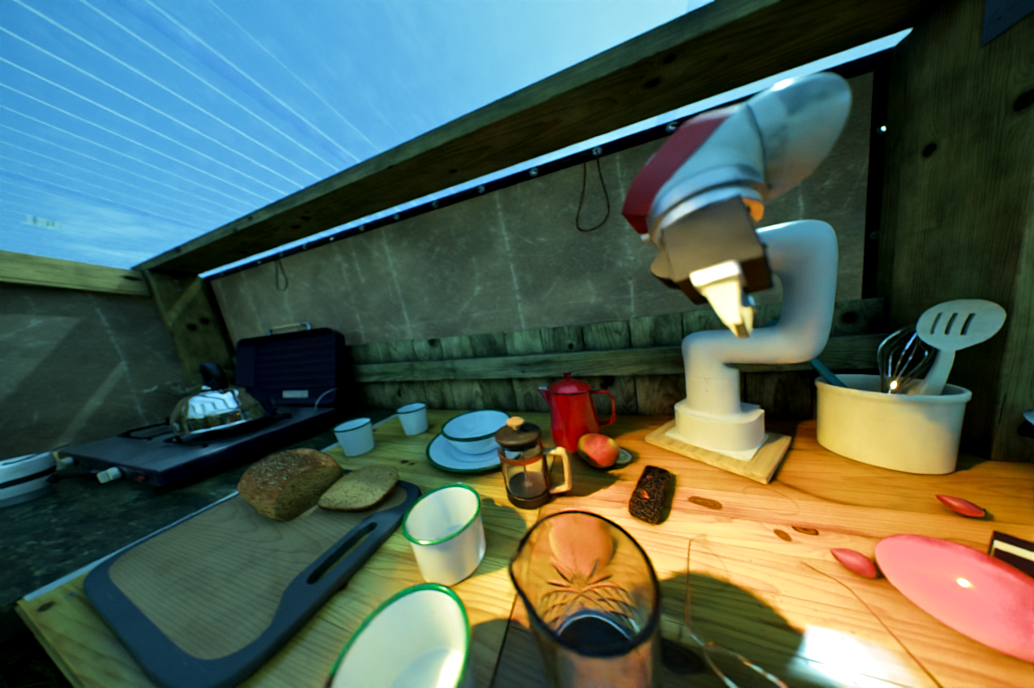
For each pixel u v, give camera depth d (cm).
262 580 27.5
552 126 50.3
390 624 19.3
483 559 28.6
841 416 38.9
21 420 82.2
